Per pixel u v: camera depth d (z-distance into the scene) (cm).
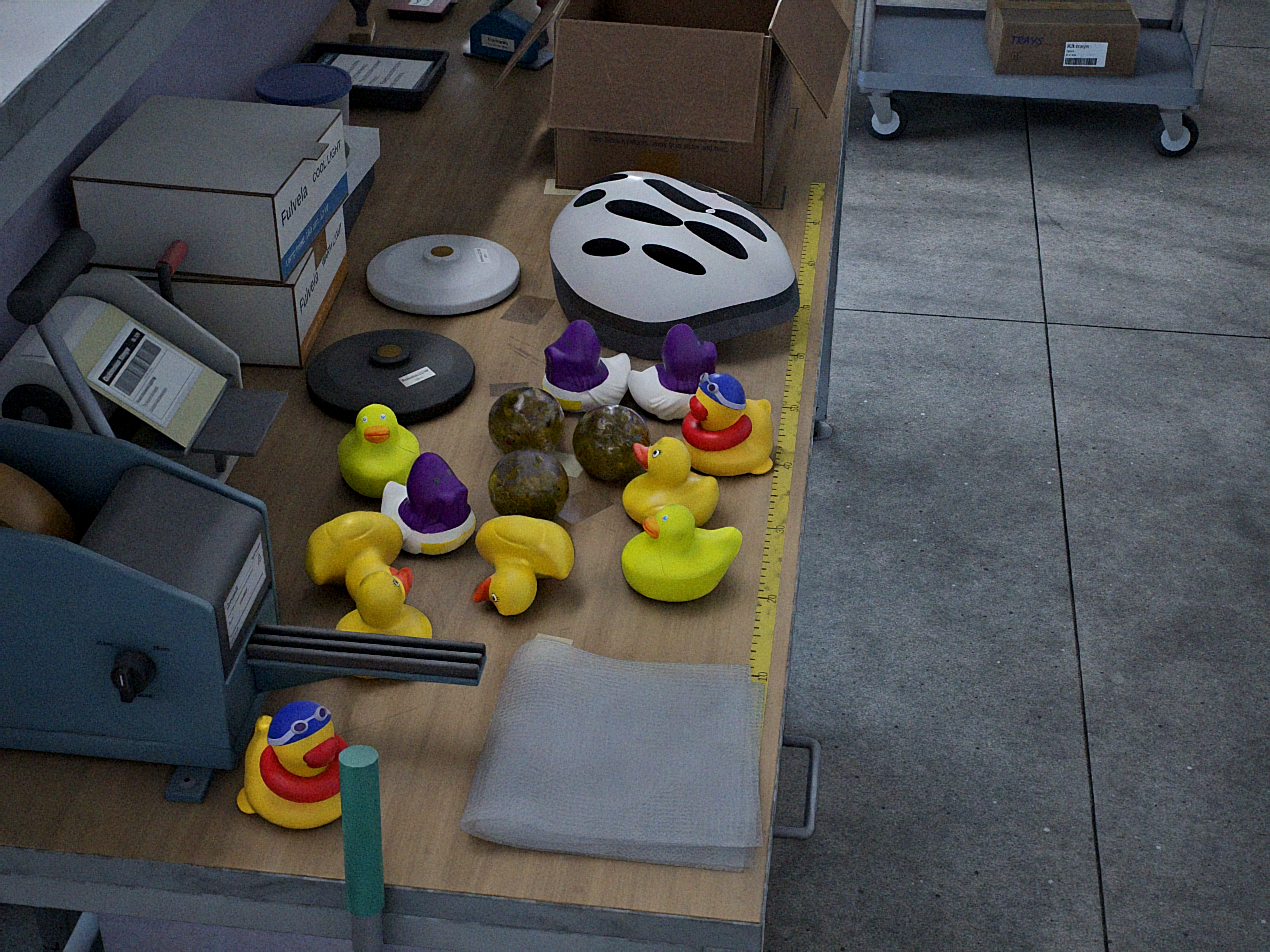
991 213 395.4
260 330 182.6
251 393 167.3
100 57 126.2
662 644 149.6
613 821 133.2
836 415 329.1
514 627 151.3
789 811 247.9
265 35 239.1
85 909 133.6
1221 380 339.4
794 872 238.9
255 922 132.0
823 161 225.3
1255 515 304.4
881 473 314.1
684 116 205.5
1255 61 466.2
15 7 125.6
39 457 138.2
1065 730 261.3
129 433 172.0
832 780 252.8
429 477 156.1
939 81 413.5
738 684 145.6
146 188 176.2
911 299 364.1
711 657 148.3
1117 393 335.5
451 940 130.3
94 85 125.7
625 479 169.0
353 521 151.1
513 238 208.3
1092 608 284.0
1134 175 411.1
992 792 251.0
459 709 143.1
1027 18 415.0
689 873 129.1
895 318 357.9
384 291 194.4
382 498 161.4
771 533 162.1
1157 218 393.6
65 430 137.2
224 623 131.1
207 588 129.8
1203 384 338.2
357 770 121.0
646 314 184.2
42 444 137.5
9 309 132.1
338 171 191.5
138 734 135.3
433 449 172.9
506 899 127.3
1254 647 276.5
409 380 177.9
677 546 151.5
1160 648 276.2
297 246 181.9
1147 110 440.7
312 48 247.7
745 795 135.4
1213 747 258.5
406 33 259.7
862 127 432.0
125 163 179.5
